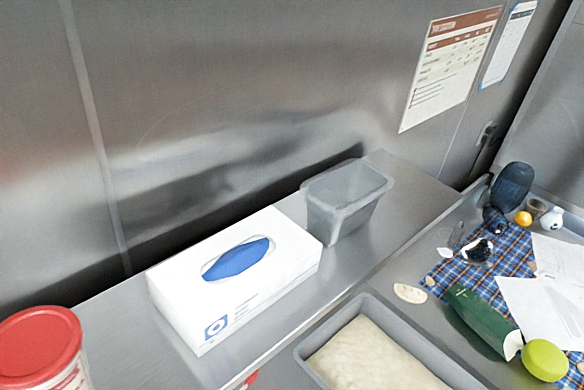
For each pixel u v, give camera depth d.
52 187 0.500
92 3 0.426
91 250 0.593
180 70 0.542
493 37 1.250
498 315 1.287
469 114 1.475
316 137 0.853
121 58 0.477
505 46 1.363
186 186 0.662
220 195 0.733
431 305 1.358
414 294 1.361
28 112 0.437
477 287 1.440
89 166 0.521
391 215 0.825
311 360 1.124
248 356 0.556
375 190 0.885
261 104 0.685
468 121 1.509
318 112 0.812
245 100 0.654
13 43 0.395
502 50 1.363
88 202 0.548
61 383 0.406
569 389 1.156
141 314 0.588
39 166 0.476
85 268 0.603
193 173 0.658
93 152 0.515
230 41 0.574
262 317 0.607
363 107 0.924
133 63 0.491
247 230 0.654
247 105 0.663
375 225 0.796
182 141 0.607
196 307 0.532
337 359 1.136
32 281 0.550
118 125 0.520
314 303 0.636
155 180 0.610
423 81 1.060
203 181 0.684
